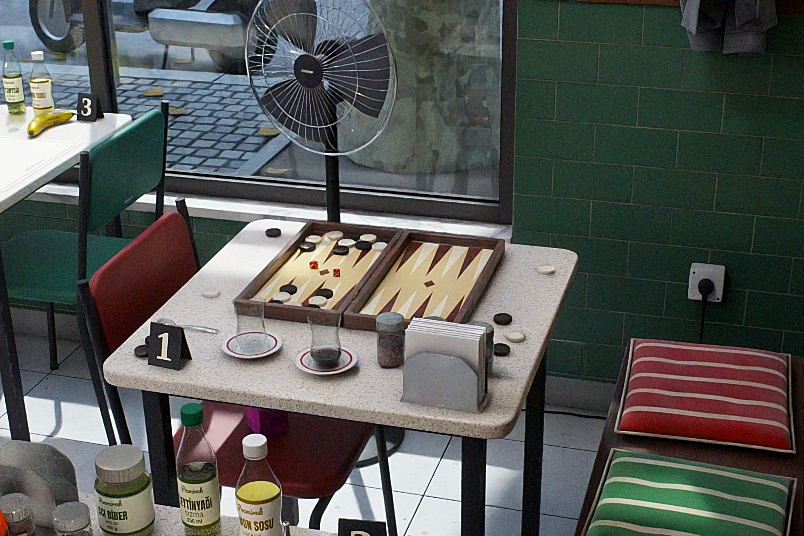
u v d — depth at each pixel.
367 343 2.163
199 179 3.553
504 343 2.157
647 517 2.155
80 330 3.022
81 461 3.202
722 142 3.010
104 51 3.490
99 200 2.936
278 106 2.964
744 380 2.578
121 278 2.298
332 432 2.441
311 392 2.013
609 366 3.335
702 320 3.144
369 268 2.380
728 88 2.954
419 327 1.942
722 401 2.507
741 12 2.759
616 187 3.131
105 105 3.545
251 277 2.417
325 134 2.952
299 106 2.941
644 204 3.128
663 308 3.226
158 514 1.713
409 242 2.540
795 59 2.884
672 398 2.523
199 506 1.607
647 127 3.049
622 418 2.490
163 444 2.181
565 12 2.992
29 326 3.834
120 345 2.285
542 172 3.170
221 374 2.070
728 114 2.979
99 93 3.534
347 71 2.834
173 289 2.487
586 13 2.978
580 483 3.085
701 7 2.758
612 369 3.336
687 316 3.215
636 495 2.217
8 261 3.212
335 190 3.014
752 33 2.770
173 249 2.493
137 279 2.354
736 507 2.176
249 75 2.982
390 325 2.048
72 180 3.676
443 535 2.901
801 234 3.045
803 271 3.080
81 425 3.363
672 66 2.971
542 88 3.083
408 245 2.528
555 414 3.385
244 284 2.389
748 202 3.051
